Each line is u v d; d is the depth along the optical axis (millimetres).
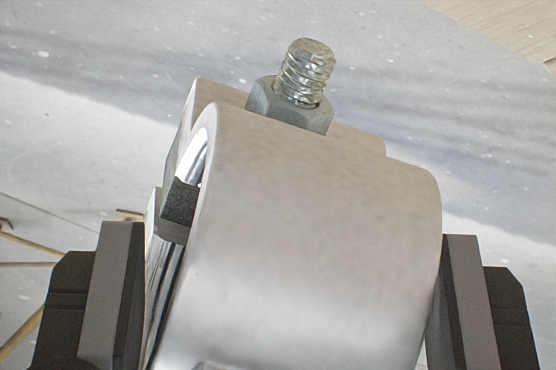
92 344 220
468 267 242
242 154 241
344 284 236
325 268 235
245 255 232
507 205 2822
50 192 3300
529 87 2370
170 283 282
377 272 238
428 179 256
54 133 2977
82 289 238
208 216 232
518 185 2727
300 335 234
